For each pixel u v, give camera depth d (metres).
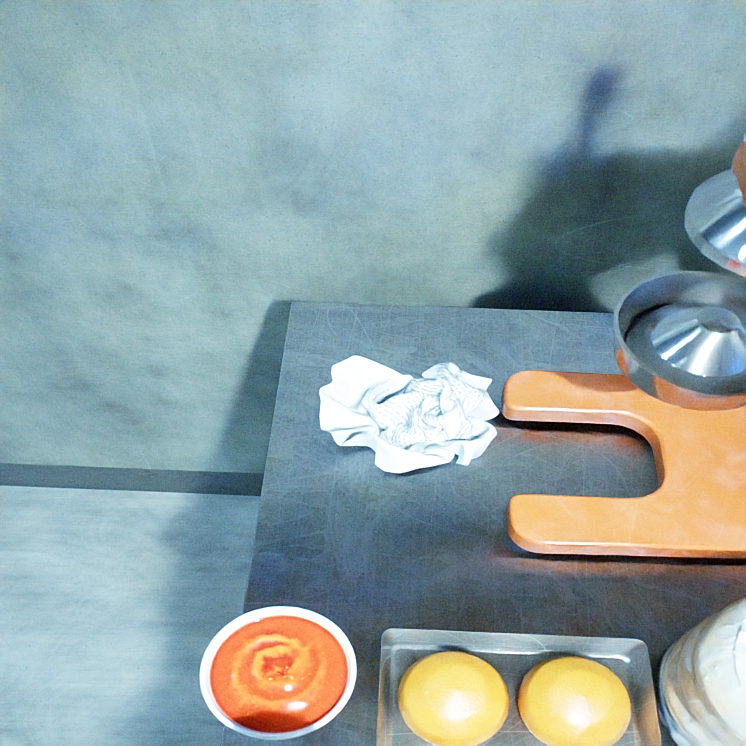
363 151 0.856
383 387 0.768
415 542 0.690
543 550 0.667
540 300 1.067
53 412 1.399
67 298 1.107
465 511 0.707
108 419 1.413
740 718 0.496
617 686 0.592
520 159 0.857
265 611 0.612
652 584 0.669
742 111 0.791
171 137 0.851
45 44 0.759
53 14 0.731
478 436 0.734
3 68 0.784
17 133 0.855
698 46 0.732
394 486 0.721
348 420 0.750
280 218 0.951
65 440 1.492
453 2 0.705
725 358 0.528
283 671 0.593
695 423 0.725
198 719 1.421
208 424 1.413
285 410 0.769
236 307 1.109
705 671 0.515
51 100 0.815
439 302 1.080
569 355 0.812
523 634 0.619
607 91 0.778
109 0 0.717
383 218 0.944
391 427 0.731
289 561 0.678
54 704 1.434
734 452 0.707
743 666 0.497
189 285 1.070
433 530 0.696
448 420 0.711
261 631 0.611
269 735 0.560
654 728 0.584
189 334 1.171
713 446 0.711
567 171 0.869
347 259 1.011
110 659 1.481
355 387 0.777
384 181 0.893
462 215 0.934
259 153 0.865
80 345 1.209
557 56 0.747
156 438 1.469
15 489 1.687
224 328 1.154
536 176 0.877
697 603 0.660
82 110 0.825
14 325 1.170
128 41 0.752
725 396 0.510
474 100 0.793
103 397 1.345
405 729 0.599
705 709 0.524
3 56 0.772
